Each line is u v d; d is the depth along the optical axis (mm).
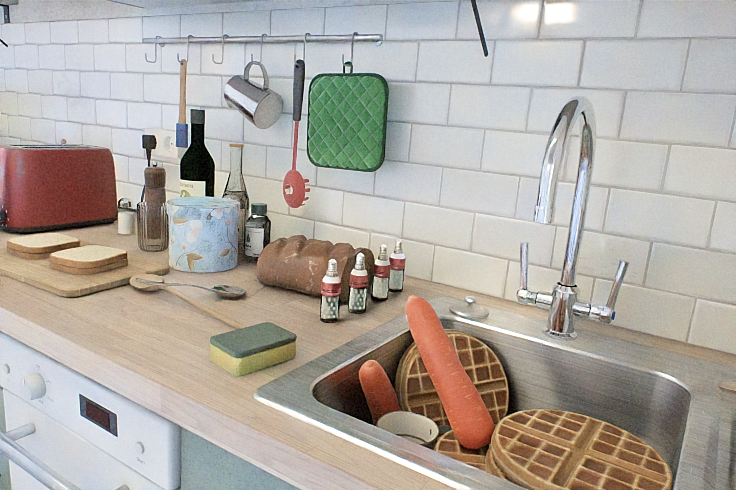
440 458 538
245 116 1213
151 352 723
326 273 860
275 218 1331
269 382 659
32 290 916
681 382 746
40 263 1010
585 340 869
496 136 1010
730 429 644
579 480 523
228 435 590
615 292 827
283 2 1231
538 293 888
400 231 1150
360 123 1090
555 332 869
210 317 857
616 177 912
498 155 1013
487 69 1000
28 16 1789
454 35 1024
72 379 805
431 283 1122
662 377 767
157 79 1485
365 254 1016
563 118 672
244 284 1028
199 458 687
